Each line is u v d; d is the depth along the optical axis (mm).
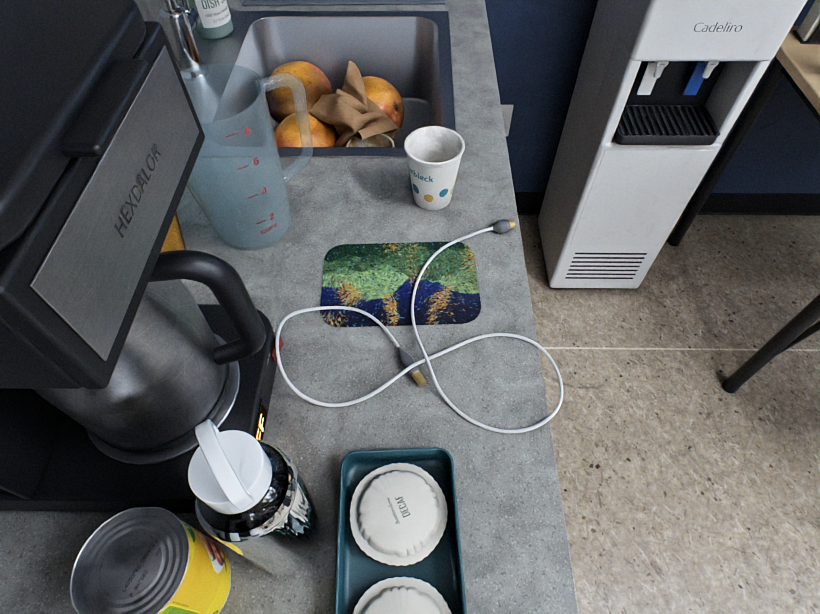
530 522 451
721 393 1514
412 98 1108
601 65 1253
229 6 1011
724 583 1226
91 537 353
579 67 1486
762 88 1362
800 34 1255
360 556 434
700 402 1497
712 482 1364
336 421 507
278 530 325
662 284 1750
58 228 216
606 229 1489
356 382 532
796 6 988
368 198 691
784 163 1754
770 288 1737
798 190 1850
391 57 1041
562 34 1410
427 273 614
